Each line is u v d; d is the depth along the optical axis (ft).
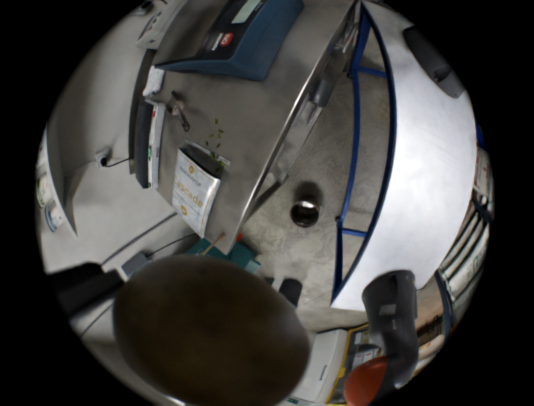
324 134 3.111
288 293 4.940
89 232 1.187
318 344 5.929
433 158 0.532
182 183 1.260
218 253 4.582
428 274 0.770
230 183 1.173
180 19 0.284
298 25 0.430
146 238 2.991
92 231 1.264
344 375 2.691
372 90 2.074
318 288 5.238
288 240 4.838
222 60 0.453
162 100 1.135
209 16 0.275
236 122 0.935
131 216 2.245
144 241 2.950
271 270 5.888
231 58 0.437
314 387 2.500
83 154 0.744
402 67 0.355
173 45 0.426
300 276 5.340
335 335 5.534
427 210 0.686
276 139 0.878
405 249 0.896
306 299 5.877
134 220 2.371
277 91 0.738
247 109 0.864
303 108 2.402
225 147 1.056
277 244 5.117
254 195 1.177
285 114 0.787
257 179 1.054
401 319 0.555
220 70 0.638
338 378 2.557
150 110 1.023
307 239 4.505
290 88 0.700
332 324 6.167
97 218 1.356
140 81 0.982
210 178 1.103
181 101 0.980
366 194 3.194
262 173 1.022
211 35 0.384
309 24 0.399
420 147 0.580
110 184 1.477
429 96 0.327
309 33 0.448
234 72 0.632
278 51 0.595
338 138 3.003
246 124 0.914
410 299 0.669
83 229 1.029
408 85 0.416
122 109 1.054
